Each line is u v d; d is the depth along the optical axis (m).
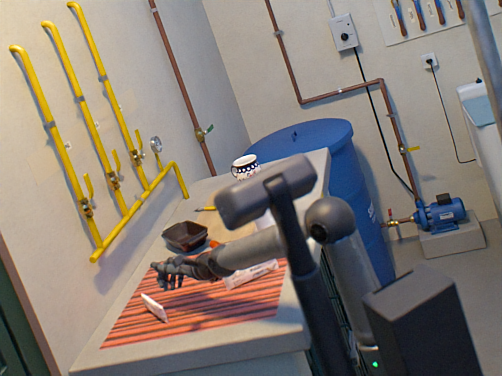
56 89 1.778
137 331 1.525
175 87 2.715
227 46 3.565
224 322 1.428
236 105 3.593
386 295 1.023
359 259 1.160
